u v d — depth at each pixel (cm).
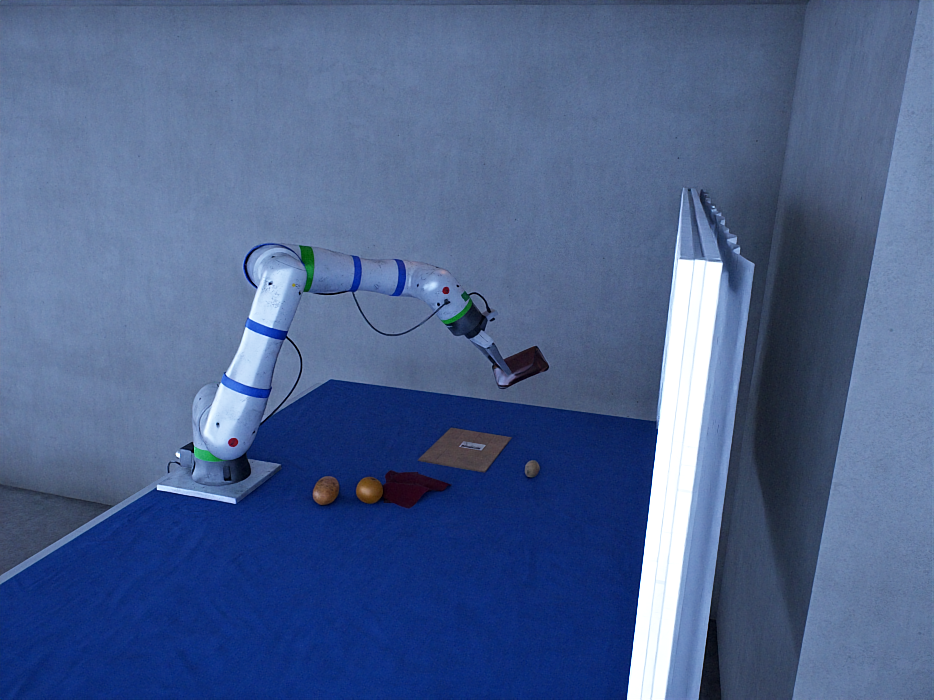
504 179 287.7
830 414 147.3
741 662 225.4
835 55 186.0
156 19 310.1
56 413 374.0
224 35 303.9
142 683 129.4
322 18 291.7
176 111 317.6
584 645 144.8
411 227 302.1
